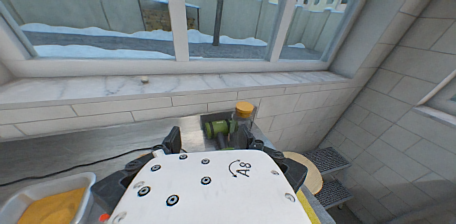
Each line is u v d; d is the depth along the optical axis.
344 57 0.972
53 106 0.413
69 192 0.389
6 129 0.404
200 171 0.084
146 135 0.581
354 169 1.233
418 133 0.871
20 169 0.443
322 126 1.251
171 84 0.571
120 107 0.488
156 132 0.591
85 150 0.519
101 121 0.492
